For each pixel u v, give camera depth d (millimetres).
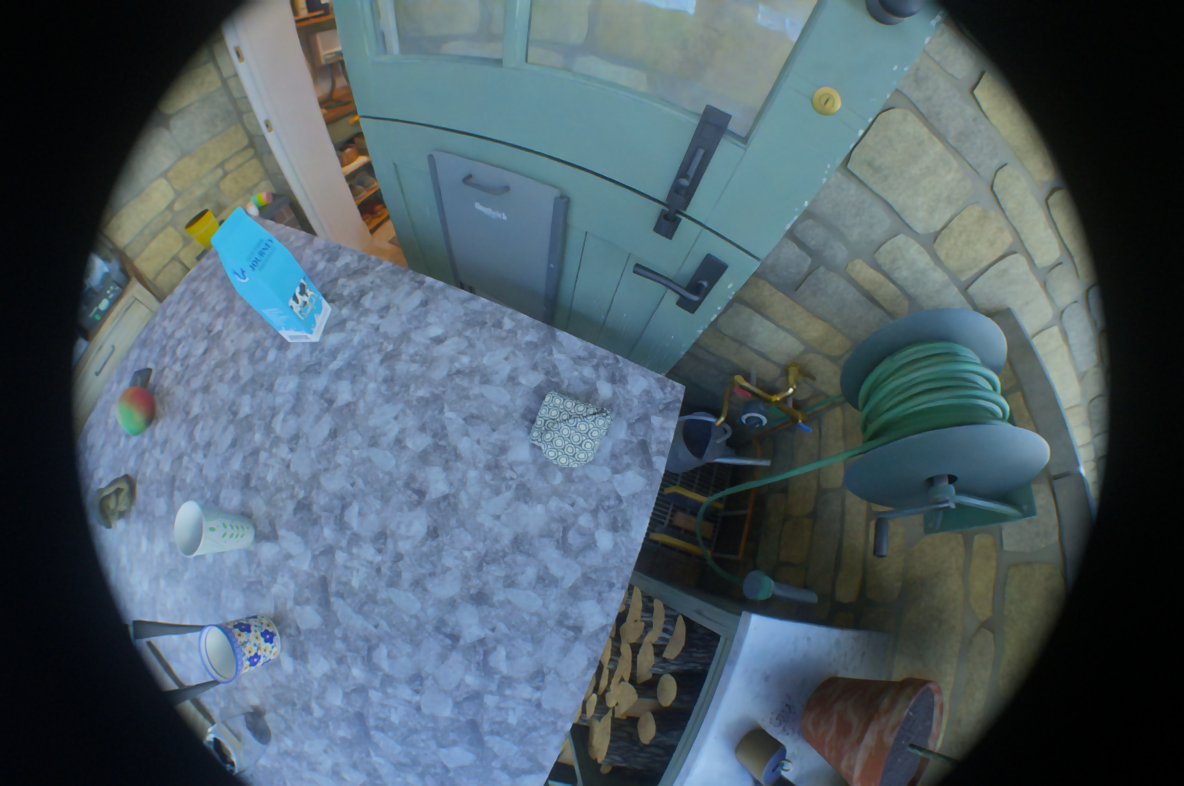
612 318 694
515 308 810
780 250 543
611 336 751
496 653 308
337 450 369
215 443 302
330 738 181
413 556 339
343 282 490
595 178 414
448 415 433
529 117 360
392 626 290
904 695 156
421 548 346
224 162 577
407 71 324
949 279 359
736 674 289
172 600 164
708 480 1232
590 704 660
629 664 657
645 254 497
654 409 508
